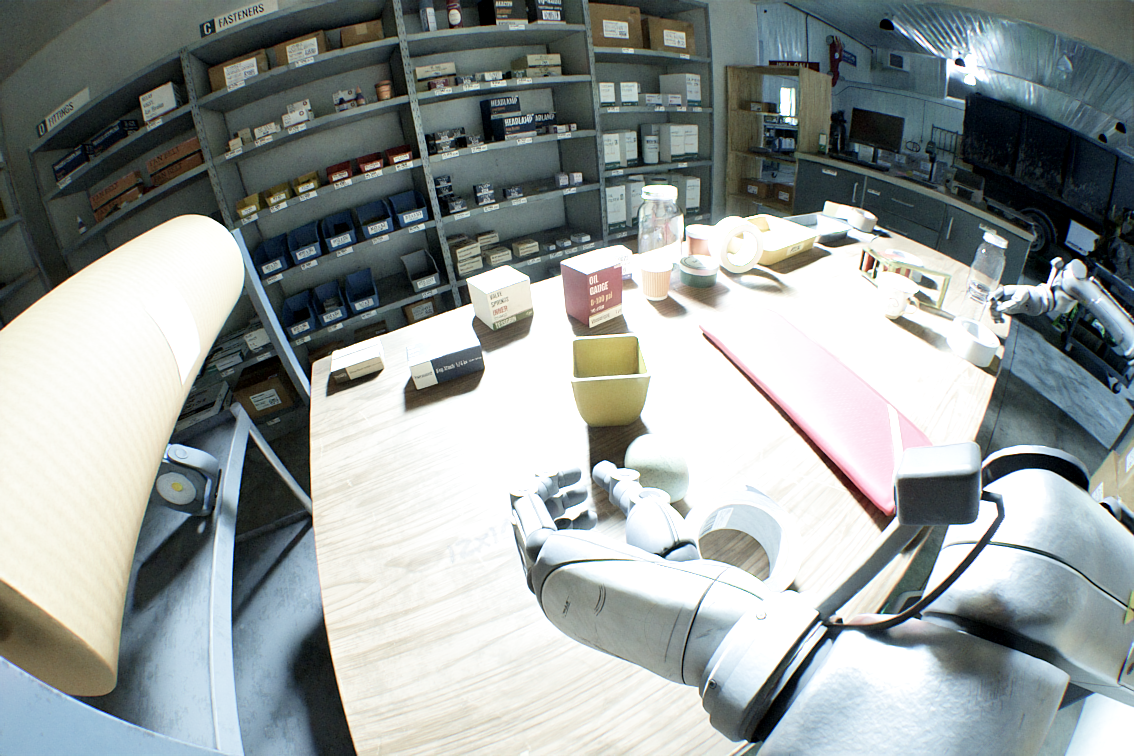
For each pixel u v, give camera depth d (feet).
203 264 1.001
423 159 5.057
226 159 3.711
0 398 0.200
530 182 7.217
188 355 0.809
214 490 1.477
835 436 1.215
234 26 2.748
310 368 6.691
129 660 0.800
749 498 1.045
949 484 0.203
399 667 0.875
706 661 0.383
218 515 1.434
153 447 0.572
